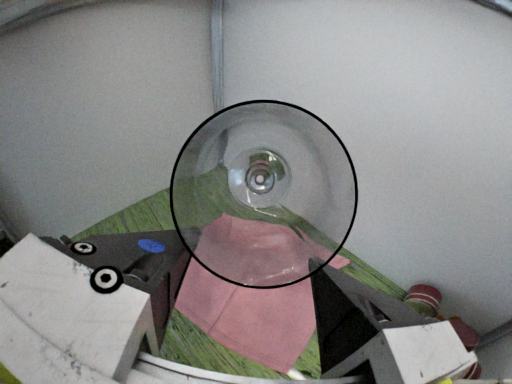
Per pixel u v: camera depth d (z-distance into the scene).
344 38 0.322
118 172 0.573
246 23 0.466
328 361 0.061
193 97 0.642
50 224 0.437
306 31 0.369
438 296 0.338
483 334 0.265
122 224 0.592
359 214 0.492
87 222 0.550
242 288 0.459
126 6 0.322
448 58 0.202
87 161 0.474
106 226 0.576
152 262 0.057
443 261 0.345
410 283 0.436
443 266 0.347
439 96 0.247
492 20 0.104
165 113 0.600
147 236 0.070
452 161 0.273
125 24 0.353
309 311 0.426
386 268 0.484
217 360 0.333
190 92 0.623
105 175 0.541
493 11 0.093
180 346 0.345
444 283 0.353
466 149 0.243
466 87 0.201
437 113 0.263
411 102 0.292
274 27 0.417
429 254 0.371
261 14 0.419
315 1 0.312
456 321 0.271
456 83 0.212
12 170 0.286
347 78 0.364
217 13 0.488
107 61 0.380
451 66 0.205
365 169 0.430
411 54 0.248
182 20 0.455
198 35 0.521
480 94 0.186
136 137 0.567
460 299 0.321
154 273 0.053
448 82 0.222
